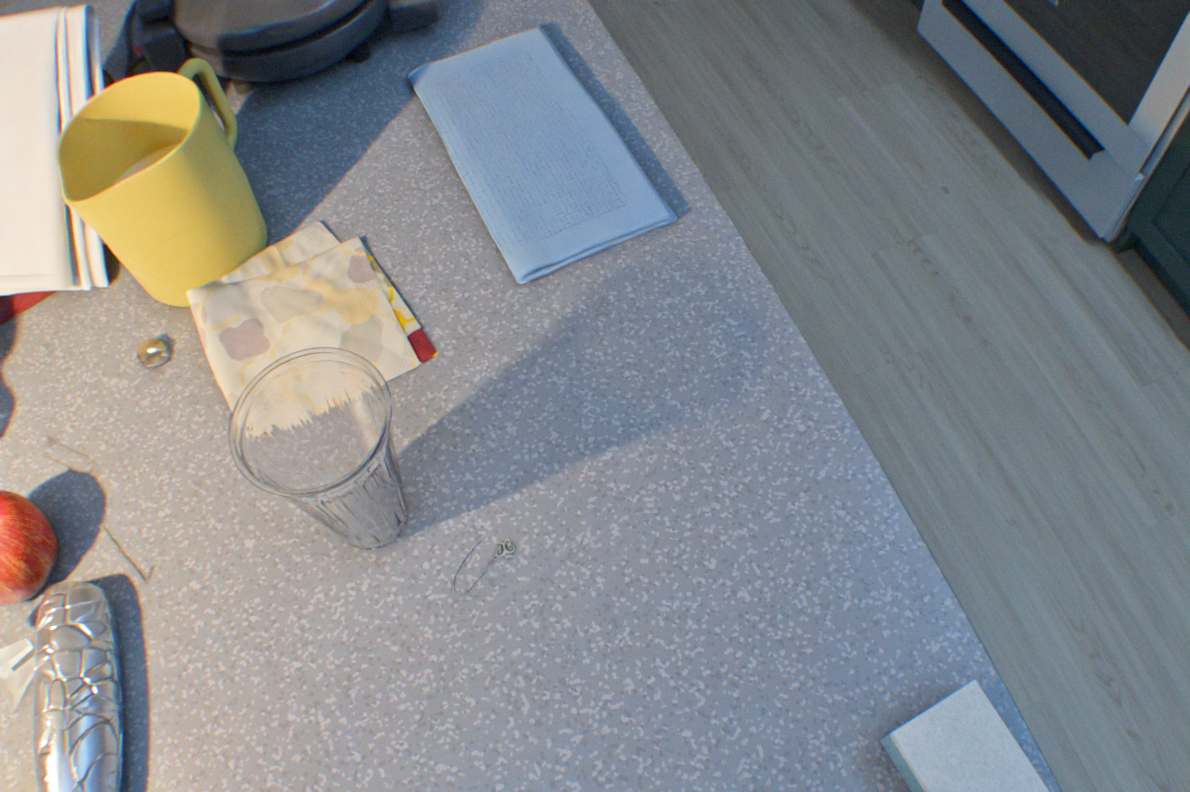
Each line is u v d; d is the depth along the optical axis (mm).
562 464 623
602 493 611
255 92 832
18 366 685
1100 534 1536
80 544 605
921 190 1947
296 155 784
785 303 1806
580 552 591
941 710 501
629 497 609
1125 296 1791
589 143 759
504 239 713
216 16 736
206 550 600
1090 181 1772
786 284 1829
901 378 1711
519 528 601
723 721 534
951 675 540
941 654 547
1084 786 1327
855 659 549
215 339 664
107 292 718
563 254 699
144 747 534
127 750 533
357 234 733
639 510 604
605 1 2317
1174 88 1454
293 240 724
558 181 740
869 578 574
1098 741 1360
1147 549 1517
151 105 653
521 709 542
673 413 639
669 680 548
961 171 1974
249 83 826
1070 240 1868
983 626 1468
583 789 517
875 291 1814
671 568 583
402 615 574
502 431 637
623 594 576
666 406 642
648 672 551
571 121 774
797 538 590
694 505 604
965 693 505
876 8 2277
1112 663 1422
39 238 674
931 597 566
